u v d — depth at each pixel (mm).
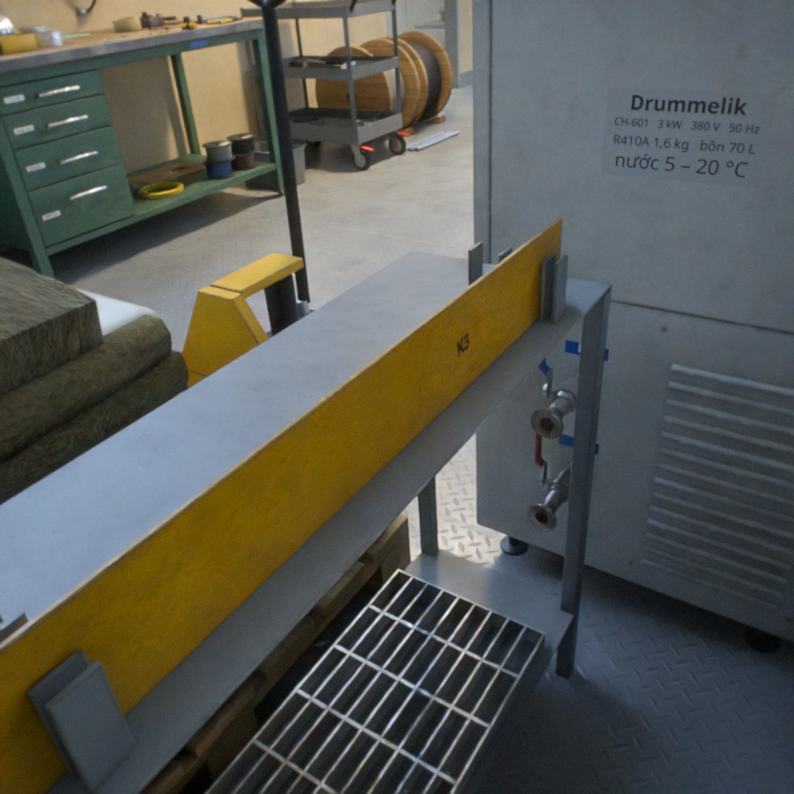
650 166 949
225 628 464
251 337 1647
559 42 939
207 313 1696
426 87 4776
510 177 1066
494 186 1087
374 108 4568
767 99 841
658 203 966
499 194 1089
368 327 822
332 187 3953
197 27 3177
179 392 877
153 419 684
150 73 3799
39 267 2819
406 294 894
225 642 454
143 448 644
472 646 1094
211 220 3586
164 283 2911
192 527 421
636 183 969
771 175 876
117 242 3389
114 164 2980
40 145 2702
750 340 984
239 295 1640
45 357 724
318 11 3840
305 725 1020
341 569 502
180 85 3876
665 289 1016
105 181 2963
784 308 940
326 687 1046
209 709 414
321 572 500
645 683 1222
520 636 1090
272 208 3692
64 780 383
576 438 987
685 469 1135
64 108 2744
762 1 801
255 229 3421
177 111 3997
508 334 750
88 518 566
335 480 539
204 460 622
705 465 1106
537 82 979
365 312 857
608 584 1414
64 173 2807
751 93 847
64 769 384
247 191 3995
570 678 1240
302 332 822
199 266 3050
